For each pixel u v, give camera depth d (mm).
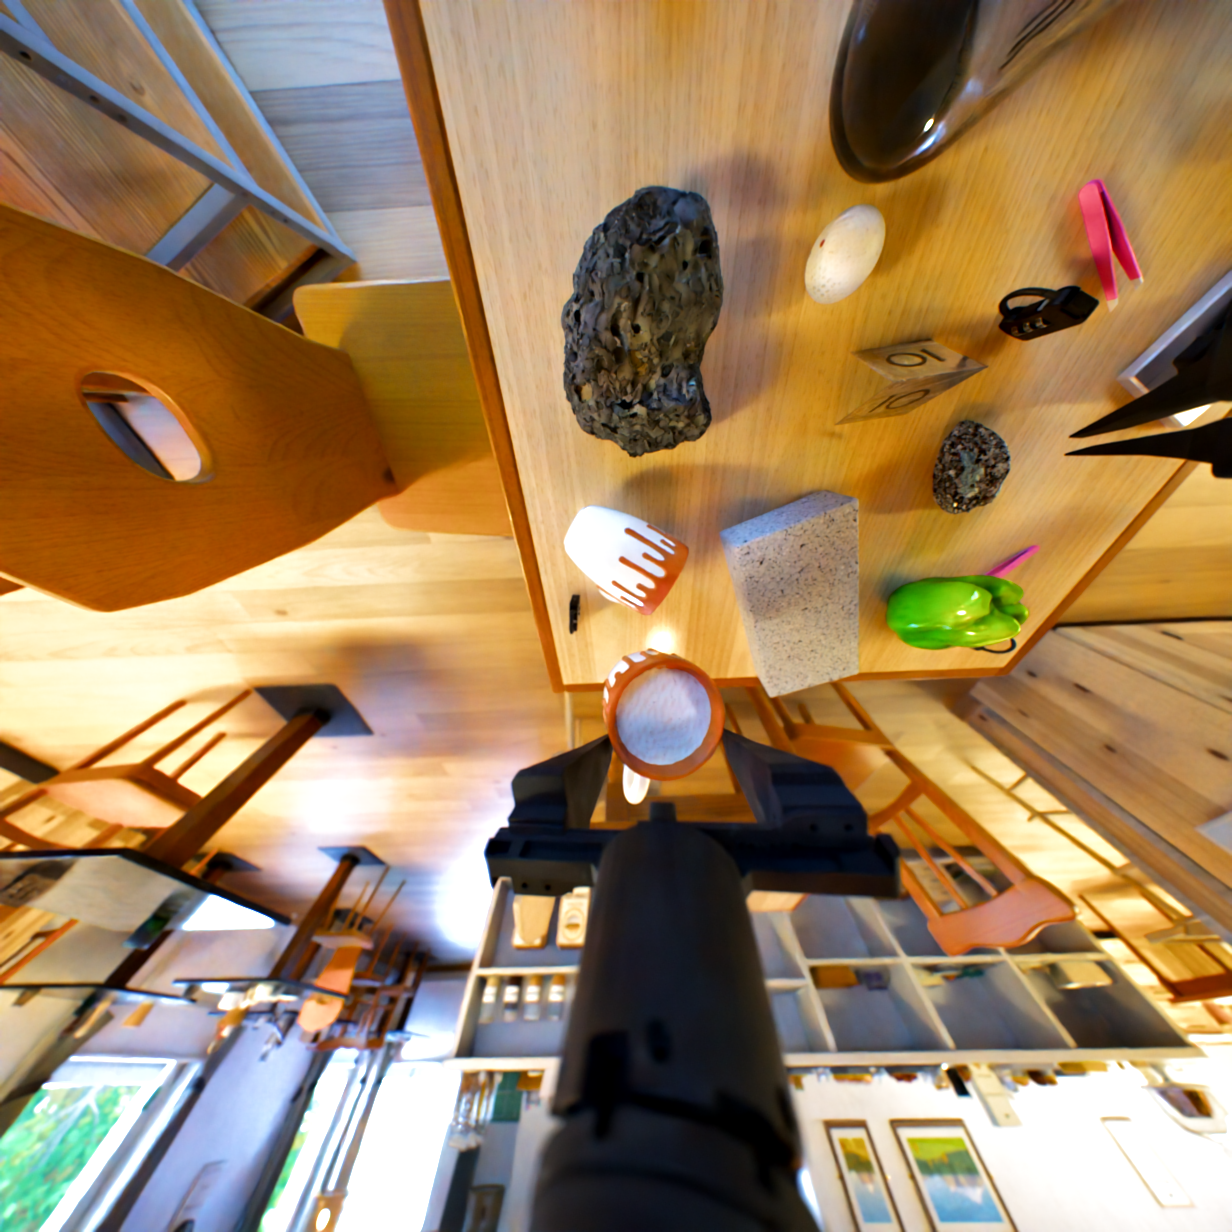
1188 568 1169
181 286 302
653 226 170
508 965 2380
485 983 2280
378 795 2065
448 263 211
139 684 1470
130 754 1785
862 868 107
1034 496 298
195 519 325
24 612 1240
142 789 1145
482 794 2067
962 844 2584
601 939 83
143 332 283
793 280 216
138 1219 2402
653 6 160
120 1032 2358
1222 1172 3128
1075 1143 3286
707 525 312
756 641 334
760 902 1004
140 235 524
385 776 1935
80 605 267
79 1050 2183
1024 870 738
